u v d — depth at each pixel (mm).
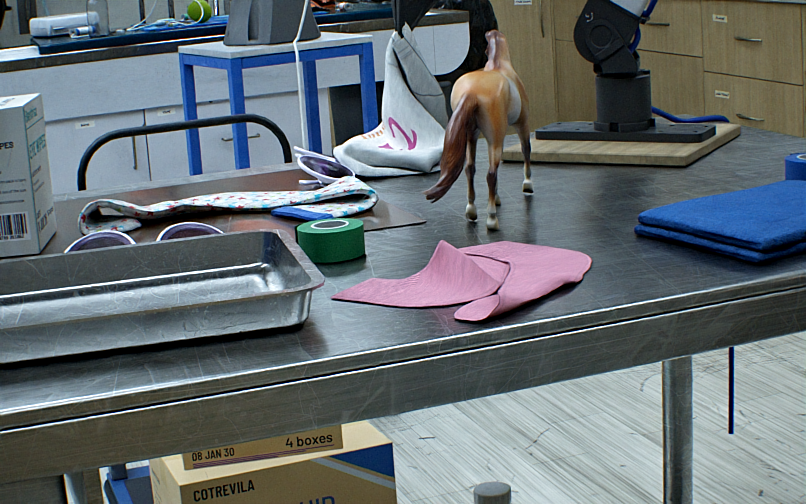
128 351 880
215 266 1066
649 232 1080
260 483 2119
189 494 2078
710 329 932
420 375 863
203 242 1063
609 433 3173
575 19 5715
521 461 3050
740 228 1004
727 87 4677
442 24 3939
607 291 940
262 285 1023
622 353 911
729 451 3000
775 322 951
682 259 1011
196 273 1061
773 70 4394
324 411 845
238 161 3115
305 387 838
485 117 1136
